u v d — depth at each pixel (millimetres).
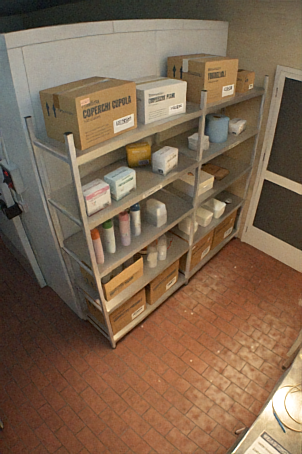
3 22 4340
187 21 1931
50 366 2291
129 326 2485
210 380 2202
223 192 3279
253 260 3273
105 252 1939
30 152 1559
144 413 1998
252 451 1090
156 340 2519
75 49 1445
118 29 1569
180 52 2045
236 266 3209
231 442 1790
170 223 2171
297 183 2628
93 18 3389
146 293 2584
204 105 1795
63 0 2909
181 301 2857
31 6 3144
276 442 1111
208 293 2928
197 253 2917
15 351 2381
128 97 1384
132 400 2081
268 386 2121
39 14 4132
